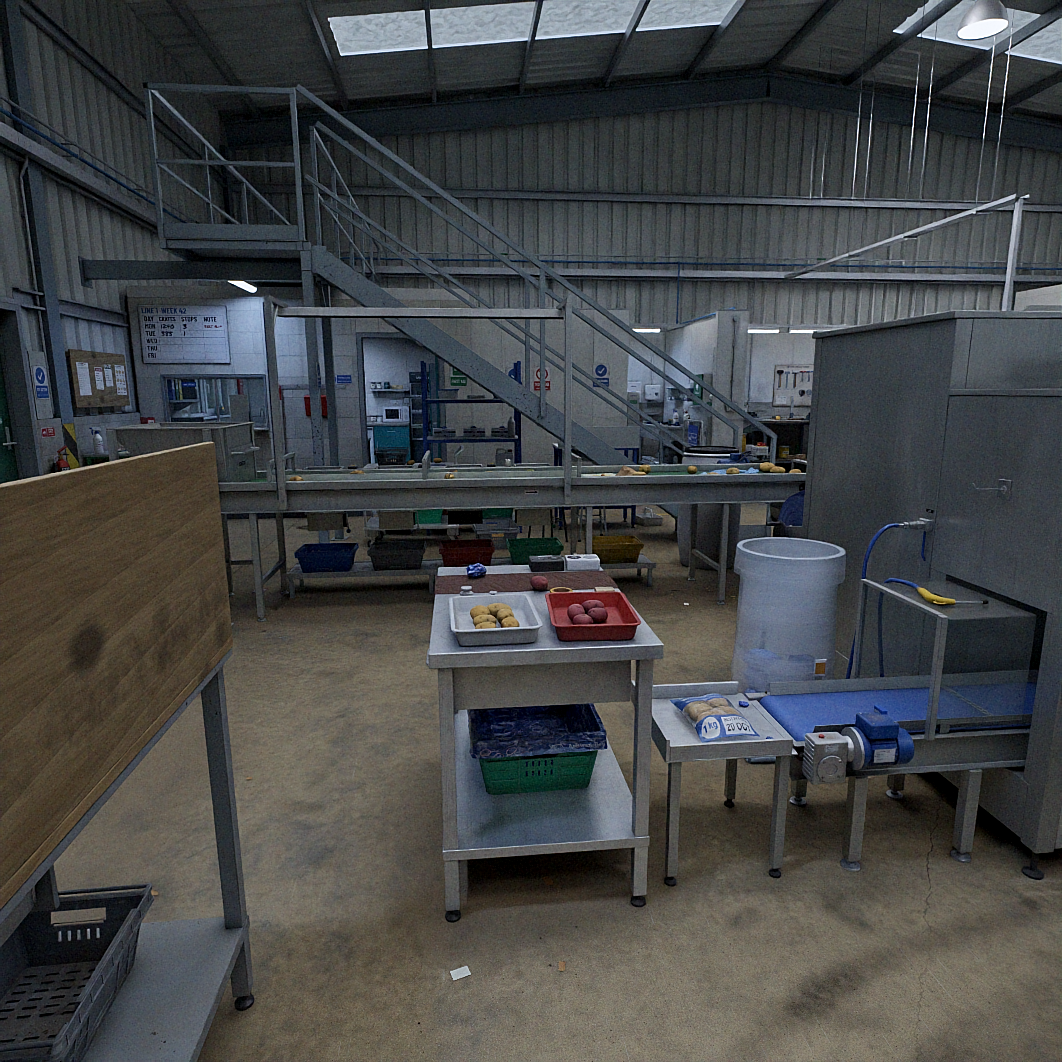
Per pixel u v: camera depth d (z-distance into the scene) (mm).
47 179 6249
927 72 11377
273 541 6928
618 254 12119
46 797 855
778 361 12719
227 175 11037
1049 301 12211
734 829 2365
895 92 12082
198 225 5635
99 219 7198
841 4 9862
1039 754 2067
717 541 5678
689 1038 1603
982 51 10573
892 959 1823
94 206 7055
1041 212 12759
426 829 2371
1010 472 2155
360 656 3918
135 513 1108
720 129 11898
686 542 5792
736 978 1766
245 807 2500
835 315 12726
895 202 12441
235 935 1616
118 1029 1379
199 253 6216
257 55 9350
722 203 12109
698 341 10746
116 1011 1419
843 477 3094
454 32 9440
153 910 2006
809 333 12679
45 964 1521
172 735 3026
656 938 1896
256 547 4424
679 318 12469
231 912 1630
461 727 2610
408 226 11677
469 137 11511
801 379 12810
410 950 1859
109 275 6121
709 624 4430
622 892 2070
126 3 7912
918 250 12662
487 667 1867
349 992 1730
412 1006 1690
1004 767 2157
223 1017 1662
